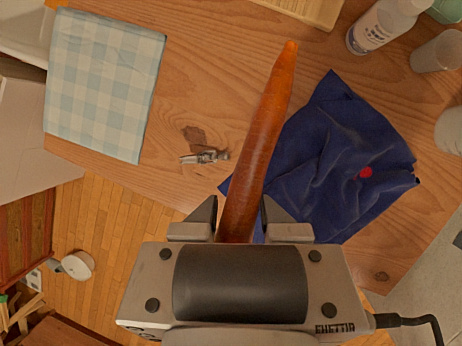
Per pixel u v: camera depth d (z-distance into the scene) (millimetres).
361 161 296
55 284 1707
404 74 278
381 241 355
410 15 174
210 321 78
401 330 386
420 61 270
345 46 278
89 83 328
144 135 347
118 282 1590
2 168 742
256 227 351
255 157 133
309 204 328
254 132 133
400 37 265
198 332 67
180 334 71
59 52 318
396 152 297
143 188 377
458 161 301
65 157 378
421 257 418
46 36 670
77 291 1691
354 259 371
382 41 222
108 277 1588
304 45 284
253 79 305
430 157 305
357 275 380
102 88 328
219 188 356
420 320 87
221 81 310
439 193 319
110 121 343
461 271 328
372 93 291
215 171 352
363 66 282
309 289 86
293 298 73
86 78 326
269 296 74
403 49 269
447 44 258
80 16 299
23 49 486
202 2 281
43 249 1466
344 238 358
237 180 138
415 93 283
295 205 320
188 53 304
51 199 1361
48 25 658
